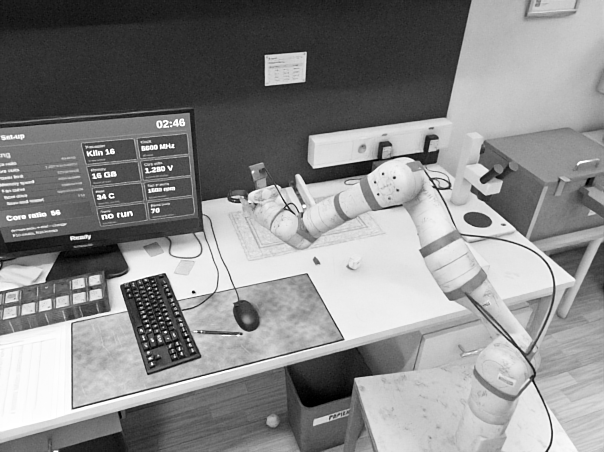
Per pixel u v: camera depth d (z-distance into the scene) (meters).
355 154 2.006
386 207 1.183
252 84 1.769
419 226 1.090
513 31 2.025
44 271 1.609
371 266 1.674
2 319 1.385
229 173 1.933
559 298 1.699
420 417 1.245
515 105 2.243
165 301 1.498
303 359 1.428
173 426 2.004
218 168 1.905
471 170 1.810
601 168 2.034
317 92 1.871
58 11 1.453
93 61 1.556
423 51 1.927
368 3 1.750
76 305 1.434
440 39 1.923
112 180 1.470
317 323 1.458
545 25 2.061
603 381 2.239
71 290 1.482
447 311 1.516
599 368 2.297
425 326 1.541
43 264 1.635
